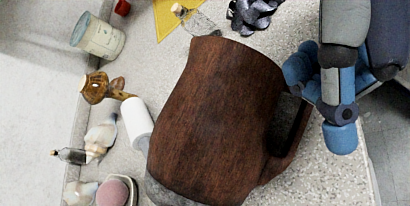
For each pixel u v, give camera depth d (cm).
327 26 9.6
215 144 18.6
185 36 45.4
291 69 13.6
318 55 10.5
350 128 10.2
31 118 54.7
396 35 8.6
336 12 9.1
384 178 82.0
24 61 56.3
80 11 74.0
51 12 65.4
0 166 46.1
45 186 53.1
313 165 23.2
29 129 53.7
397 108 86.1
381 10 8.4
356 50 9.6
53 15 65.8
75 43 56.2
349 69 9.8
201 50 22.4
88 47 58.8
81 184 50.6
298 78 13.6
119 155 48.6
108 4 82.3
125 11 69.3
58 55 64.6
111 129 51.0
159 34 52.3
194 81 21.1
